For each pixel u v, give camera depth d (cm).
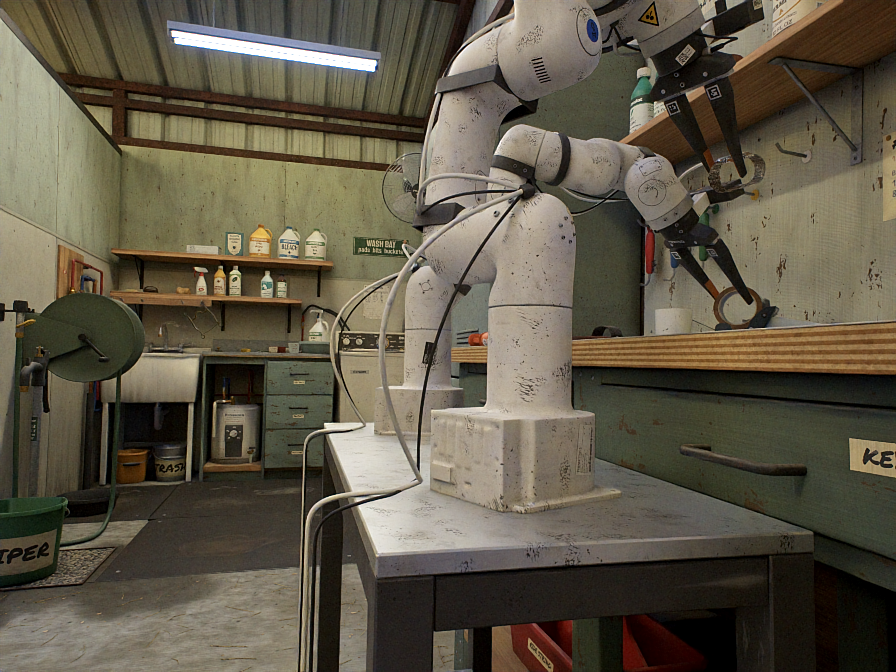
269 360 432.4
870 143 111.4
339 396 433.6
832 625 118.9
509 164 100.4
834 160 118.4
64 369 308.7
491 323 57.3
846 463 48.2
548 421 51.2
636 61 186.0
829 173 119.4
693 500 55.6
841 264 116.2
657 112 147.2
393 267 511.5
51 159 335.1
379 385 432.3
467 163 66.1
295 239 465.2
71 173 364.0
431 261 64.2
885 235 108.0
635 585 42.9
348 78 474.7
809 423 51.6
